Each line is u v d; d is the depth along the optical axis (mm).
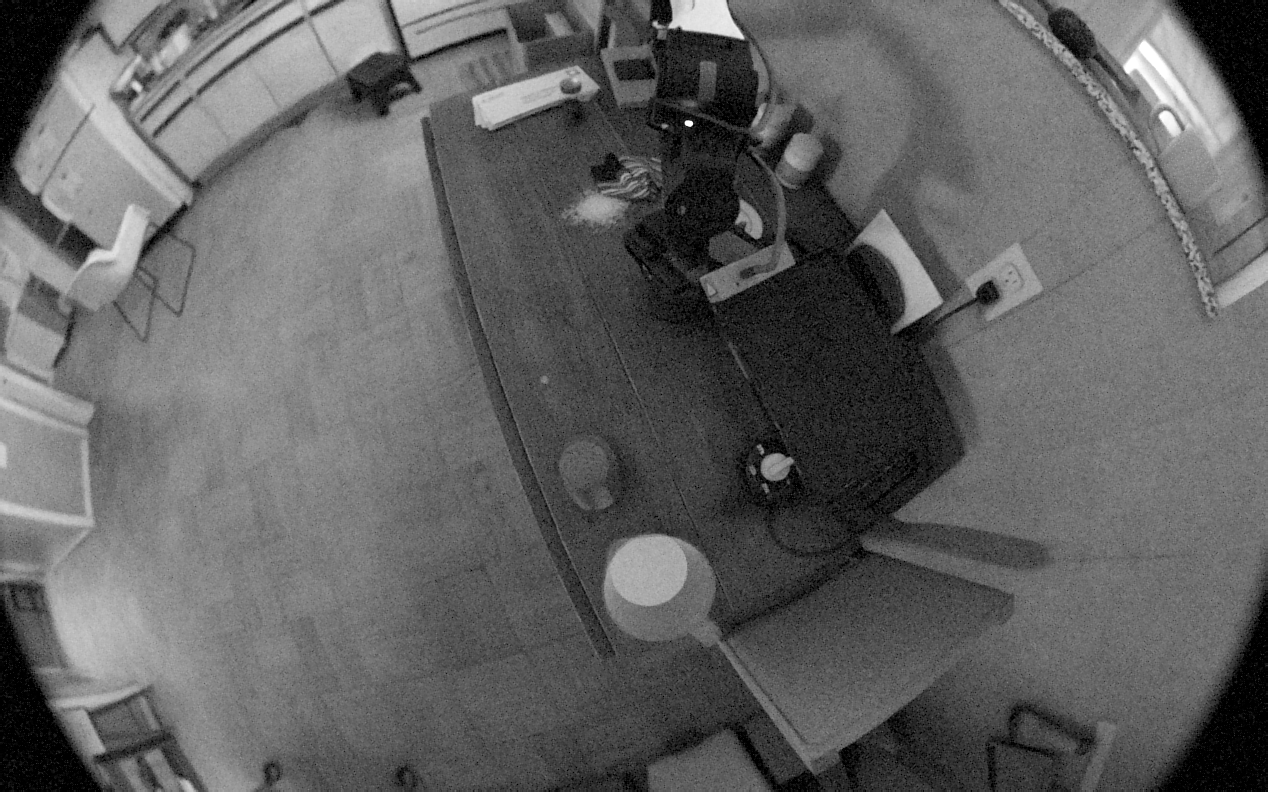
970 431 522
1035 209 293
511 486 1200
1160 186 106
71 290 495
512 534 1164
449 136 623
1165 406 171
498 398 538
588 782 943
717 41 255
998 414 456
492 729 984
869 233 515
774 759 793
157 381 1151
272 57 1104
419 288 1344
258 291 1306
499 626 1087
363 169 1485
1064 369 323
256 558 1040
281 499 1113
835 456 470
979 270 412
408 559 1115
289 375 1230
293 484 1133
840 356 504
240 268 1330
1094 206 210
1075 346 298
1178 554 130
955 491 585
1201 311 100
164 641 805
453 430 1230
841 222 621
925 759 664
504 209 583
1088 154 187
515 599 1114
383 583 1086
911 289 485
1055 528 365
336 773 824
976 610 367
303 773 784
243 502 1088
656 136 641
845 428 480
